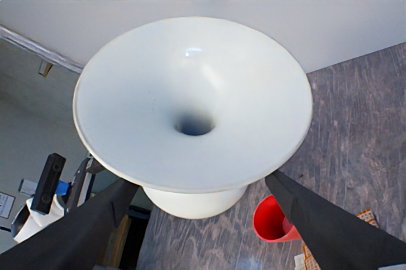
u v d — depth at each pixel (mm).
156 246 913
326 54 638
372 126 509
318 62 677
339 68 645
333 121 599
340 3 470
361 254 62
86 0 598
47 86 1591
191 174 146
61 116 2091
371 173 470
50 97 1756
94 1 600
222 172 146
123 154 150
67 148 2361
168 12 619
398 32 489
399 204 396
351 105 574
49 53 840
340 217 87
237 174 144
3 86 1709
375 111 515
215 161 155
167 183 139
